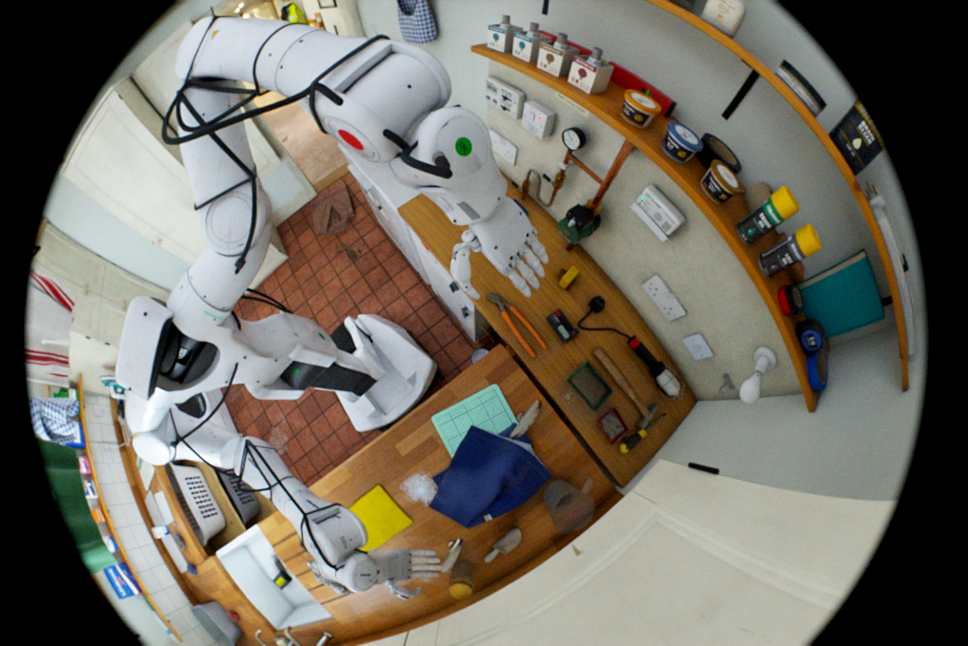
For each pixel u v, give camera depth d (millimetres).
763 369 416
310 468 1584
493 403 791
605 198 657
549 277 876
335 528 348
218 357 334
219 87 109
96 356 493
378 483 742
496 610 232
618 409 788
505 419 782
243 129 187
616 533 244
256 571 788
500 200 261
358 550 383
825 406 244
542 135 622
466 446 753
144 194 547
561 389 803
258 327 484
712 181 329
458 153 199
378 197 1179
